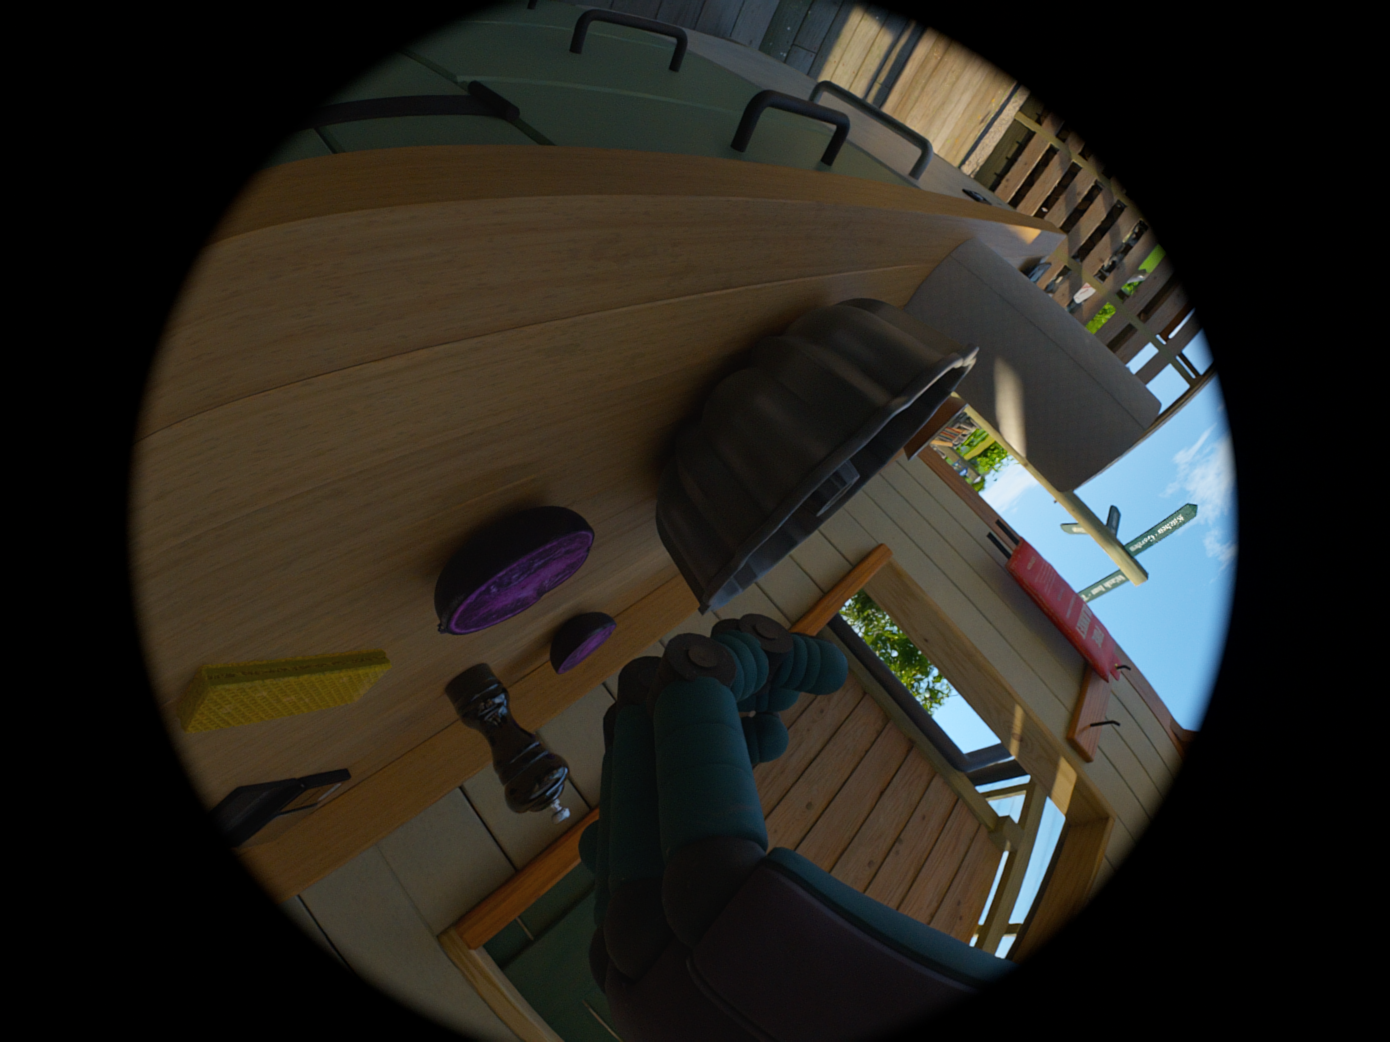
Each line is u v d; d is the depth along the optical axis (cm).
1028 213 238.6
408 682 34.1
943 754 153.4
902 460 113.2
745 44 102.7
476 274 13.7
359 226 10.4
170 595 13.7
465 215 12.0
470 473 20.9
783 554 46.6
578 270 16.2
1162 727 95.0
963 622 89.6
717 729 7.3
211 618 15.9
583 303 17.6
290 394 12.3
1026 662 89.9
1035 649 92.7
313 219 9.5
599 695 59.9
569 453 25.2
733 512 26.5
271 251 9.3
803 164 34.4
